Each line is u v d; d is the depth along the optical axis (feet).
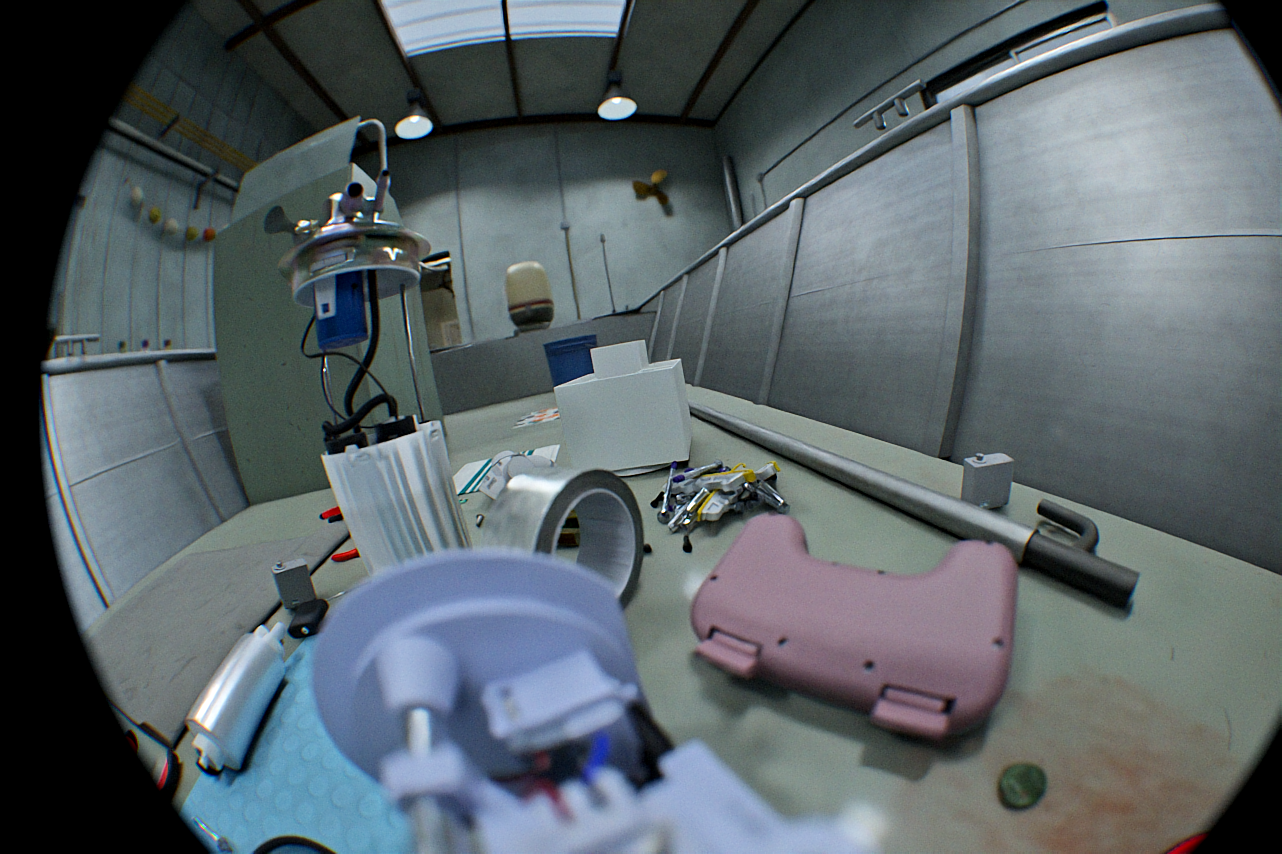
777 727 0.444
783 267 2.641
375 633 0.232
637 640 0.681
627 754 0.259
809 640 0.475
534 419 3.723
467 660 0.262
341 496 0.650
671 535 1.098
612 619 0.373
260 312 1.708
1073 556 0.494
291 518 1.502
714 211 16.938
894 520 0.948
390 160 11.654
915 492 0.916
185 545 0.928
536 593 0.325
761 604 0.552
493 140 13.182
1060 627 0.425
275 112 5.109
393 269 0.748
